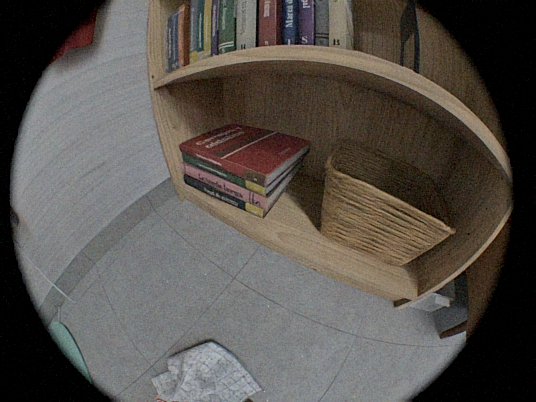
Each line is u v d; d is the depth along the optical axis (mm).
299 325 252
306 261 347
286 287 324
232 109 511
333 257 286
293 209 390
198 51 199
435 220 131
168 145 402
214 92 452
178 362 151
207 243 412
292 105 397
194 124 451
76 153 186
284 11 100
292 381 148
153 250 376
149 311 241
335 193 235
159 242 400
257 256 388
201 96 418
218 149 354
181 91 350
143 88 289
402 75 70
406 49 119
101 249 312
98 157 256
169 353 174
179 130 413
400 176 294
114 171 319
